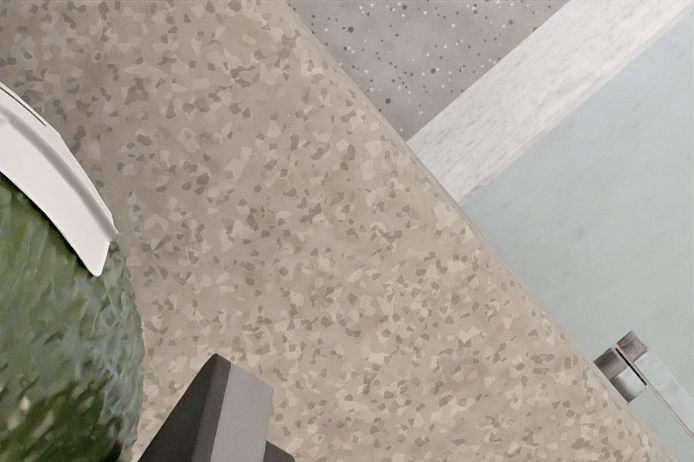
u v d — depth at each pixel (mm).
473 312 240
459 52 1187
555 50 1144
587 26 1137
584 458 255
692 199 915
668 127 990
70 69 213
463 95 1197
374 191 229
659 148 980
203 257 228
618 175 990
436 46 1182
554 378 248
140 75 216
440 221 234
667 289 868
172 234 226
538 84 1124
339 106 223
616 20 1112
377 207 230
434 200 233
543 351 246
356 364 240
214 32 215
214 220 226
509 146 1099
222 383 143
